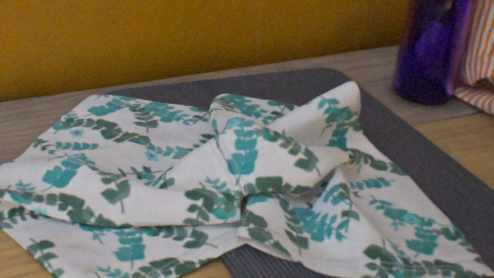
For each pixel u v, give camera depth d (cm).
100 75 96.9
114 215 72.0
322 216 74.1
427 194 80.5
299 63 105.1
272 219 71.9
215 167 75.0
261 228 70.7
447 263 71.1
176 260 69.5
